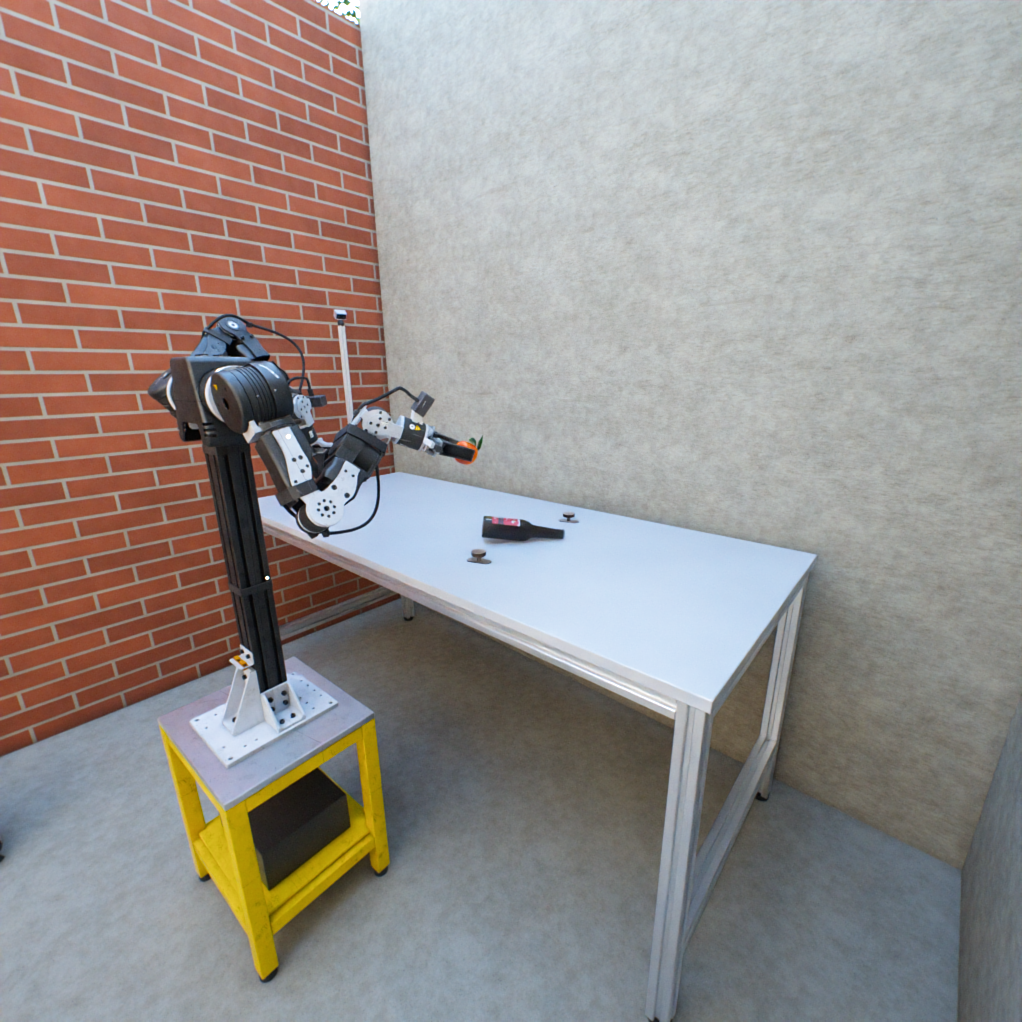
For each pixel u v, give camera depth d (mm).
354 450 865
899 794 1270
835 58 1051
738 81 1177
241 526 950
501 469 2006
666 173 1331
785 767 1462
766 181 1182
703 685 718
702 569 1140
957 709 1149
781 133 1142
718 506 1430
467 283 1913
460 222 1870
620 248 1464
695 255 1326
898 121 1006
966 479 1053
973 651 1107
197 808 1155
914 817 1258
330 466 832
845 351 1148
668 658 787
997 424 1003
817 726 1373
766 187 1184
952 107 951
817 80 1078
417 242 2056
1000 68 901
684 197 1314
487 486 2085
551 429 1787
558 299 1648
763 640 939
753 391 1301
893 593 1186
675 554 1235
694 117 1257
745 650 807
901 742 1242
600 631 871
